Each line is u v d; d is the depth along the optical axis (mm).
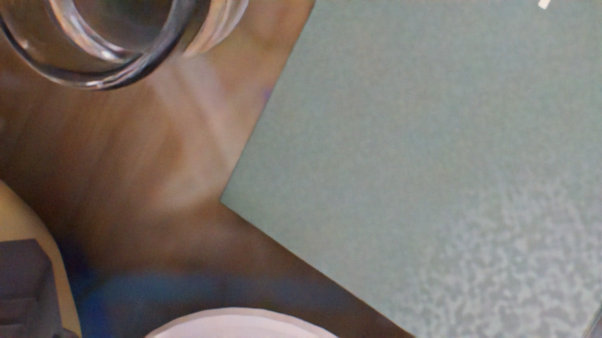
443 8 257
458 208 262
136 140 309
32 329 80
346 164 268
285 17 293
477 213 262
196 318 287
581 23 250
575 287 258
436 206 264
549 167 256
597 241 256
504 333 264
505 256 261
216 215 305
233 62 299
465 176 261
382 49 262
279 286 303
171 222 309
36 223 287
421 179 264
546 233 258
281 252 302
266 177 273
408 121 263
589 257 256
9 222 276
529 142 256
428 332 268
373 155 266
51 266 87
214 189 304
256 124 272
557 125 254
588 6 249
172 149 306
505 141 258
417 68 261
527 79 255
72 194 316
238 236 305
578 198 255
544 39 253
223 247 306
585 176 254
